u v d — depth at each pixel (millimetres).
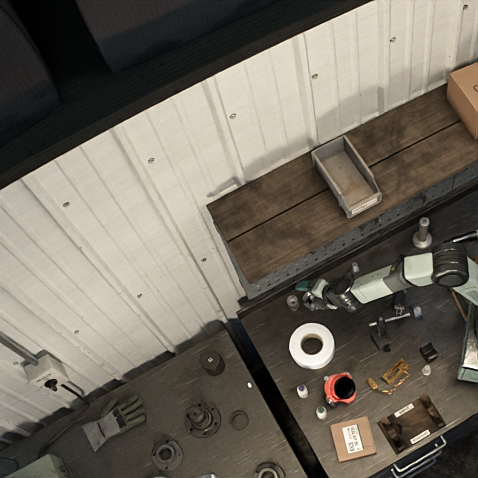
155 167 1759
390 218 2592
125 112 977
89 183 1675
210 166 1877
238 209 1958
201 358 2583
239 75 1625
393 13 1706
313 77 1769
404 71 1949
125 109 972
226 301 2633
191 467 2524
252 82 1673
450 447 3309
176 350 2749
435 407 2479
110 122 978
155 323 2482
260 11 1009
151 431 2585
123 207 1822
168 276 2248
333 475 2434
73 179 1625
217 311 2621
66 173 1594
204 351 2682
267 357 2611
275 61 1649
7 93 895
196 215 2036
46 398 2540
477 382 2444
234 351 2672
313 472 3323
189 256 2179
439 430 2459
